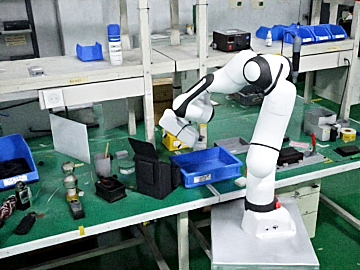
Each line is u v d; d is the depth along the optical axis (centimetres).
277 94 147.3
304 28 244.9
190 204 182.3
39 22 469.0
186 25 503.8
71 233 164.9
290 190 210.6
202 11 204.2
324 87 284.5
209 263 265.2
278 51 229.5
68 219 173.4
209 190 191.7
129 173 208.1
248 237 169.0
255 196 164.4
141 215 174.7
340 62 247.4
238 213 184.8
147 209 178.6
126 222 173.0
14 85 183.7
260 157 150.9
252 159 152.0
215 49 231.8
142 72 203.9
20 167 213.3
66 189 196.1
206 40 211.0
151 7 510.6
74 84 193.6
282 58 153.1
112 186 185.2
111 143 243.6
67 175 180.5
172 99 266.8
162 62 206.4
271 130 151.7
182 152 229.7
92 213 177.0
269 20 579.5
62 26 454.0
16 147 222.6
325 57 243.0
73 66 203.2
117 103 262.7
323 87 285.5
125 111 268.5
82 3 453.4
